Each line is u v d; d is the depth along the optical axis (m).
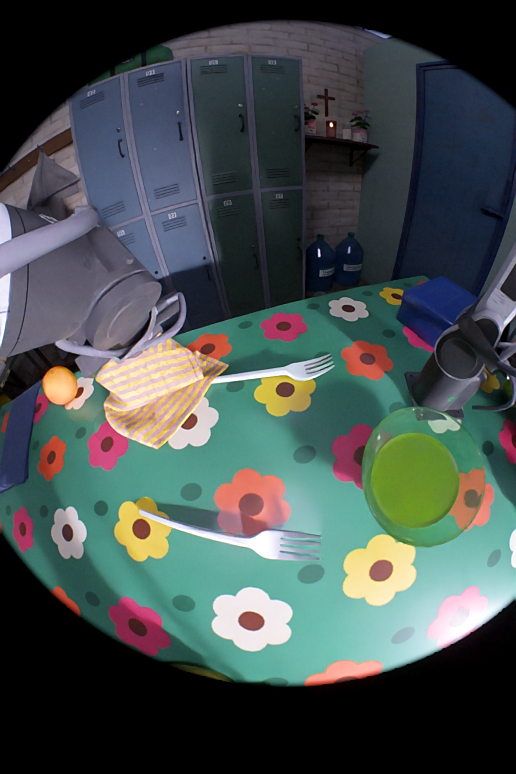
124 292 0.090
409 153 0.961
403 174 1.109
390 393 0.311
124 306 0.098
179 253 1.093
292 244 1.330
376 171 1.305
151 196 0.811
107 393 0.322
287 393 0.321
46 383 0.250
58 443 0.241
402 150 0.992
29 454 0.210
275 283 1.493
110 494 0.203
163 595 0.122
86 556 0.129
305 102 0.905
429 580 0.125
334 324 0.425
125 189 0.720
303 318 0.441
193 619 0.106
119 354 0.146
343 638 0.092
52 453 0.225
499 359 0.146
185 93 0.481
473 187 0.728
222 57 0.369
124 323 0.111
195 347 0.395
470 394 0.243
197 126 0.643
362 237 1.834
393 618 0.100
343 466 0.242
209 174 0.855
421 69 0.399
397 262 1.562
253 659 0.072
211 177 0.871
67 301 0.057
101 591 0.100
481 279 0.942
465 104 0.407
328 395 0.315
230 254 1.226
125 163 0.627
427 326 0.366
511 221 0.618
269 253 1.319
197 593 0.132
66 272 0.052
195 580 0.144
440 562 0.138
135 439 0.258
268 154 0.876
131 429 0.262
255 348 0.387
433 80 0.420
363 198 1.590
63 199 0.748
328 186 1.478
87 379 0.344
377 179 1.343
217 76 0.457
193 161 0.774
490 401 0.278
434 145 0.775
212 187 0.912
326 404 0.305
